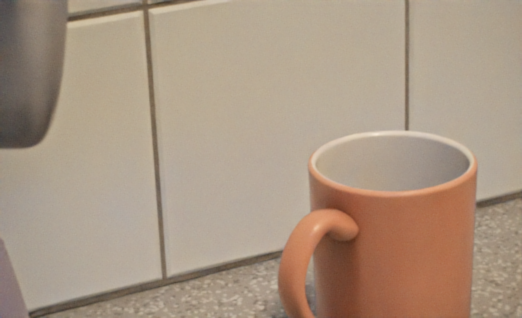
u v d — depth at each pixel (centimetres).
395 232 64.1
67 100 70.9
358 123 79.1
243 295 75.5
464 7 79.7
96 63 70.9
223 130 75.4
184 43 72.7
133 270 75.8
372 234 64.3
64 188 72.4
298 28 75.4
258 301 74.9
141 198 74.6
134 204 74.5
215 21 73.1
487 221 83.1
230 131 75.6
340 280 66.2
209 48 73.4
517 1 81.2
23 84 26.8
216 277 77.6
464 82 81.4
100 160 72.8
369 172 71.0
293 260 63.0
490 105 82.8
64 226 73.1
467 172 65.2
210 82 74.1
